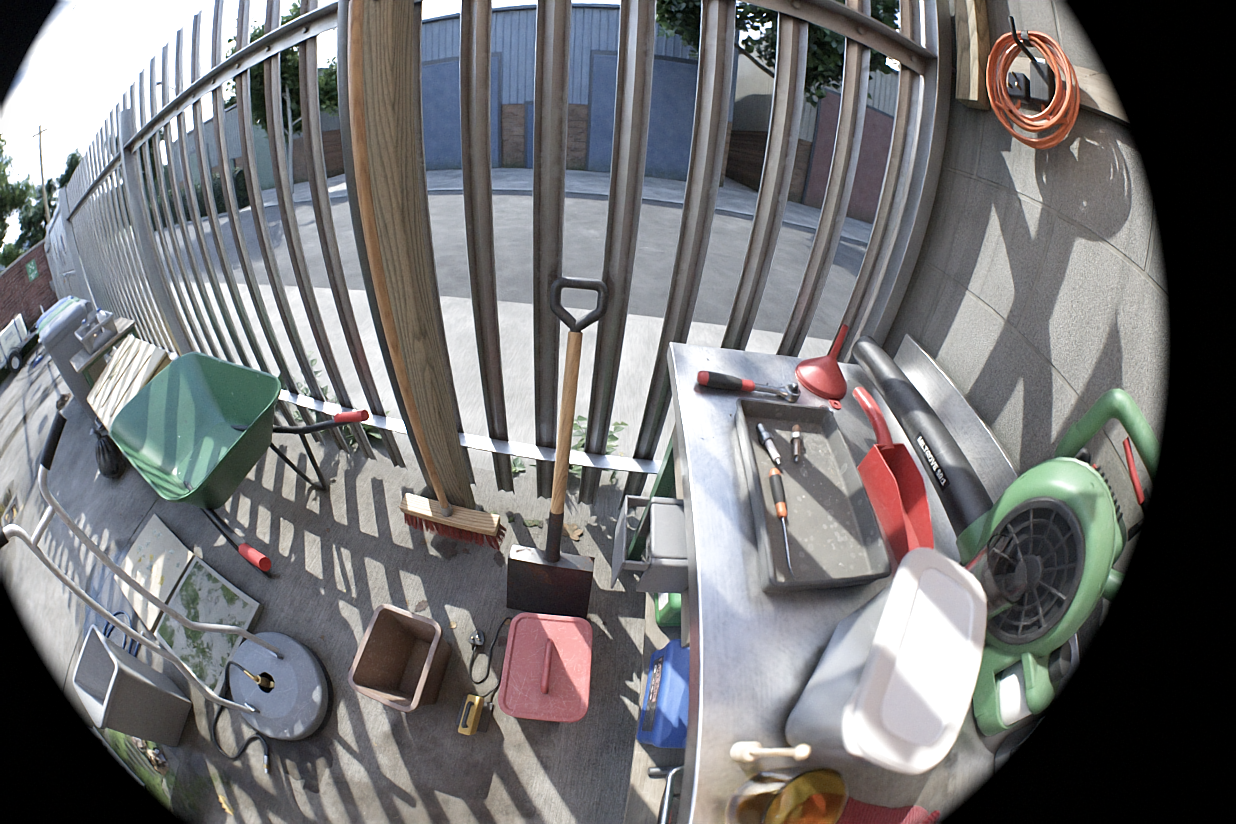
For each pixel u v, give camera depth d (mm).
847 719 92
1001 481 255
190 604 610
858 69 422
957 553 248
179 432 894
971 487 248
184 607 586
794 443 450
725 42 476
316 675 592
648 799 358
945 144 402
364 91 465
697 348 686
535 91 578
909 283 591
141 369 941
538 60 547
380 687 593
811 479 407
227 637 587
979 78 218
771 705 184
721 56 491
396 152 524
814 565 302
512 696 545
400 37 430
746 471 427
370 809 292
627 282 773
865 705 92
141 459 651
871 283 655
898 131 460
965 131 330
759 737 158
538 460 1145
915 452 385
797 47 442
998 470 269
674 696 499
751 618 268
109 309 1443
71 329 795
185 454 873
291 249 854
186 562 739
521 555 866
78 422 1010
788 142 553
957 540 236
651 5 459
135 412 746
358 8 335
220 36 480
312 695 529
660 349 849
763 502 385
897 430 473
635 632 888
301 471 1217
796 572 299
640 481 1140
